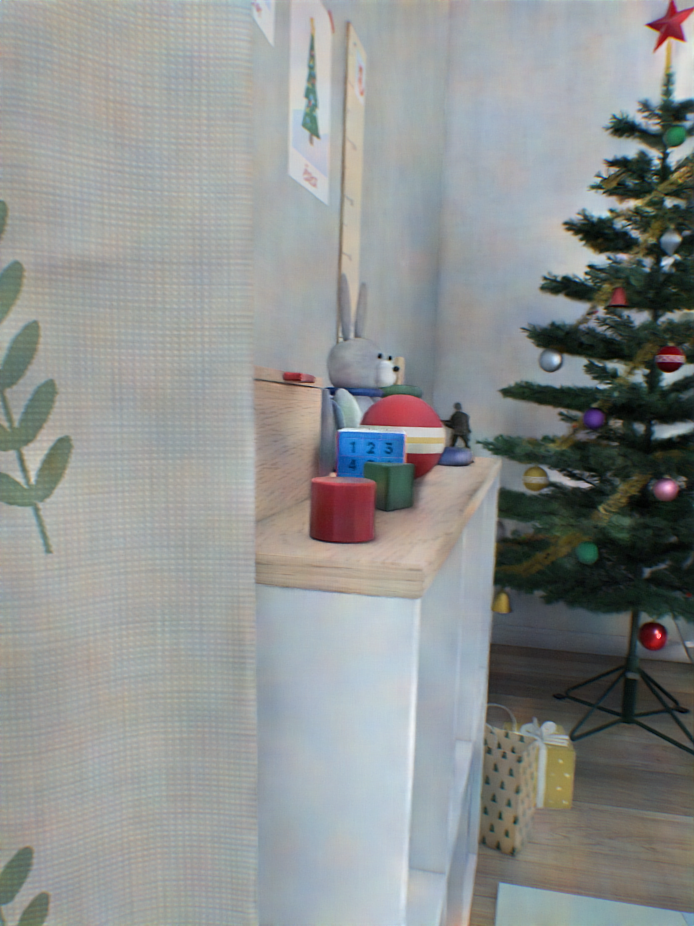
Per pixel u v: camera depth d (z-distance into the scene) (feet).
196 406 0.928
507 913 3.956
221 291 0.917
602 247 6.488
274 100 3.206
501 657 8.282
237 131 0.902
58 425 0.858
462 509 1.907
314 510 1.388
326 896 1.291
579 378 8.351
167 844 0.978
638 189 6.117
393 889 1.260
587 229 6.112
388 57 5.397
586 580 6.006
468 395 8.662
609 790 5.381
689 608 4.907
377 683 1.239
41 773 0.887
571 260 8.277
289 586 1.257
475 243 8.514
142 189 0.891
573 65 8.114
